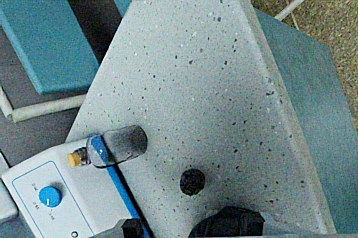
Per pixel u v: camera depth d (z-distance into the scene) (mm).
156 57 200
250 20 144
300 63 331
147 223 347
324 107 383
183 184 222
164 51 191
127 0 514
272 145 168
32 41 429
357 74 621
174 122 222
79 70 486
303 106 295
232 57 157
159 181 282
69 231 281
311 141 289
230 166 202
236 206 219
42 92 441
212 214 242
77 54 488
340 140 425
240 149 188
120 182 318
